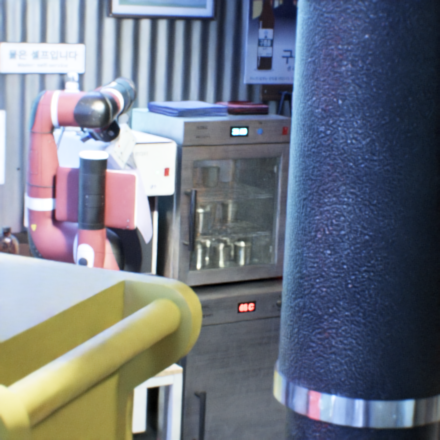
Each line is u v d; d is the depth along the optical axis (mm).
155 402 4540
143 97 4679
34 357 2107
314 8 873
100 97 3506
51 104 3504
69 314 2222
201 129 4318
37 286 2346
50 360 2169
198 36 4758
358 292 878
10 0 4332
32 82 4426
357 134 860
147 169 4207
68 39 4477
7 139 4421
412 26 842
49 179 3566
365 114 856
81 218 3474
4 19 4328
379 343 883
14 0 4333
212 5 4754
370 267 873
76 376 1991
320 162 879
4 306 2193
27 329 2071
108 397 2446
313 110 881
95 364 2058
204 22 4763
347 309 882
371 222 867
